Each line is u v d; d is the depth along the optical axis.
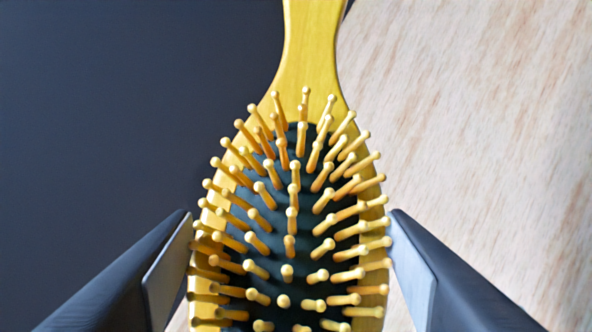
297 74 0.169
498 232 0.324
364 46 0.565
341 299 0.121
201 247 0.128
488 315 0.077
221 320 0.124
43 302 0.436
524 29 0.408
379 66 0.522
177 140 0.502
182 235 0.123
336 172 0.141
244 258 0.134
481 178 0.356
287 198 0.140
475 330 0.076
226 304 0.139
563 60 0.364
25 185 0.414
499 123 0.373
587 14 0.372
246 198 0.144
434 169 0.391
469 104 0.404
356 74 0.544
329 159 0.145
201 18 0.501
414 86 0.465
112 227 0.469
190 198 0.520
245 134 0.145
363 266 0.131
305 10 0.183
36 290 0.430
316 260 0.132
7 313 0.417
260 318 0.126
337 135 0.150
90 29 0.432
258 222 0.127
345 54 0.584
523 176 0.334
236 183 0.149
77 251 0.450
